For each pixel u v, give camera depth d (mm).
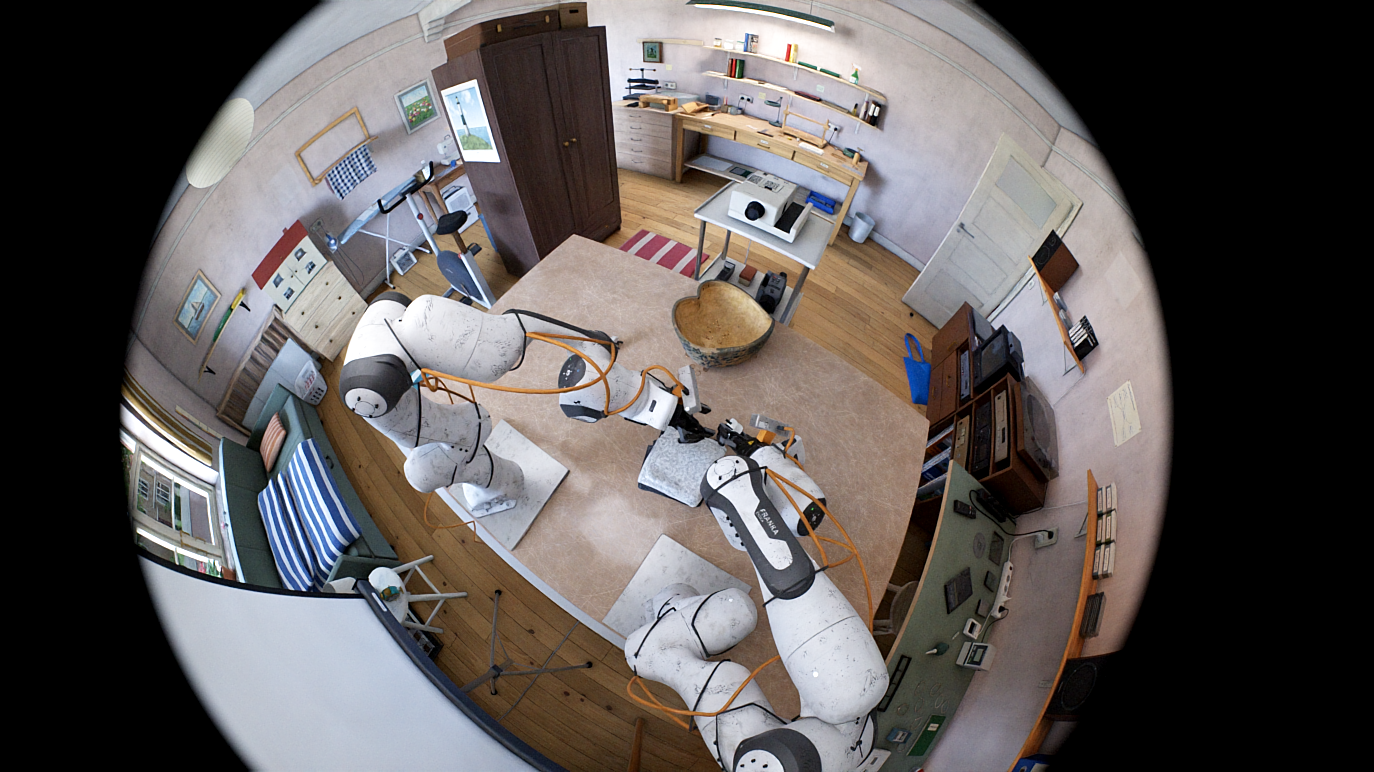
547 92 1163
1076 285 530
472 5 941
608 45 2119
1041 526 668
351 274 2251
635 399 551
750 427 1044
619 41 2031
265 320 1450
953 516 925
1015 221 945
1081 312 518
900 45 730
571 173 1770
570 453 1021
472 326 403
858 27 822
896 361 2090
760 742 207
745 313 1123
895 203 2224
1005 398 966
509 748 597
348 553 1174
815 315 2250
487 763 487
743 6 989
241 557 659
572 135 1539
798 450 588
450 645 1386
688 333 1109
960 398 1451
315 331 1896
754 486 436
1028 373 1081
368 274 2451
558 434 1046
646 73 2381
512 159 1344
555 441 1037
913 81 991
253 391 1545
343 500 1361
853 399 1079
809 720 229
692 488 904
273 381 1695
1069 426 625
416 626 1210
